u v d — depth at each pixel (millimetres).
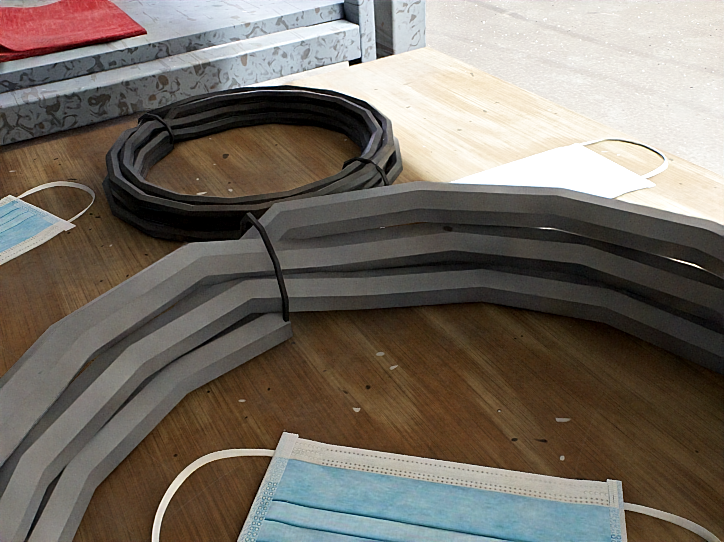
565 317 364
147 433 308
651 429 302
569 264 349
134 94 756
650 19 1429
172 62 778
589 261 344
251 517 276
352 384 334
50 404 268
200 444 310
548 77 1221
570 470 287
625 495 276
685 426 302
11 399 255
